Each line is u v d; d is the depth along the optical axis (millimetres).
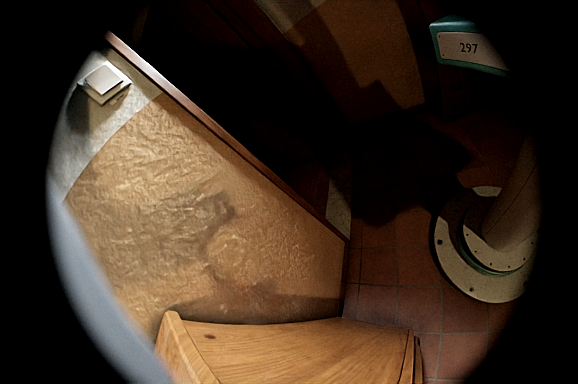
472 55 109
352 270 793
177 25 627
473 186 559
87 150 140
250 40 774
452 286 451
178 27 641
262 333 270
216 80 1019
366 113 1185
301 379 135
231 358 149
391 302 585
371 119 1218
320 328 392
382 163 1032
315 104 1123
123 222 182
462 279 413
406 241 688
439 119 861
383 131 1178
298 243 527
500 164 478
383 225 814
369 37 703
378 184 971
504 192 237
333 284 671
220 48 796
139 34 703
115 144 179
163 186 245
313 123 1405
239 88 1065
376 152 1118
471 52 107
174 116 271
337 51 835
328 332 361
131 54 178
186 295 237
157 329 177
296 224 537
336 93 1106
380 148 1111
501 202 253
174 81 1037
